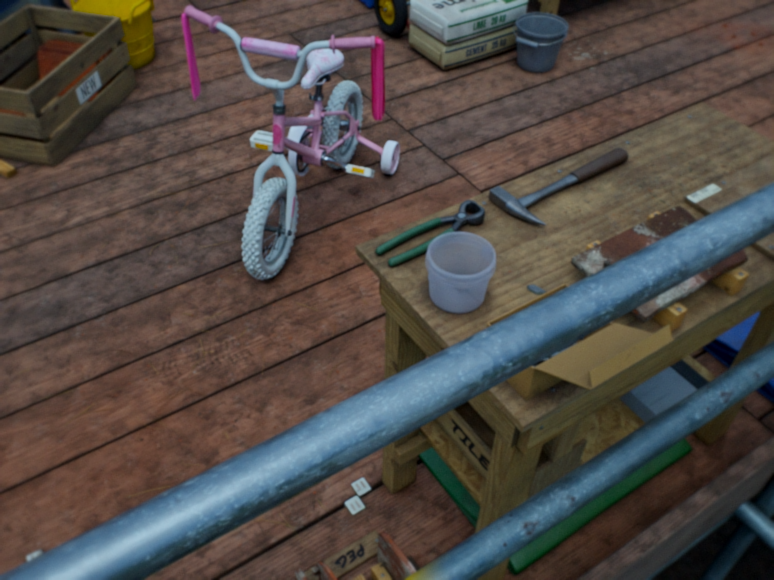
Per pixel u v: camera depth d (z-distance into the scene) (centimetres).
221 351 206.0
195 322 213.8
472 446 151.9
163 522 50.5
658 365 120.0
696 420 110.1
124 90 301.9
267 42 190.2
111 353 204.9
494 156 276.6
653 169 142.8
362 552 163.7
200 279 226.7
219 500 51.9
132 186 260.2
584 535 168.1
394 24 336.7
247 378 200.4
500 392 103.5
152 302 219.3
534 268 122.0
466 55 321.5
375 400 58.0
